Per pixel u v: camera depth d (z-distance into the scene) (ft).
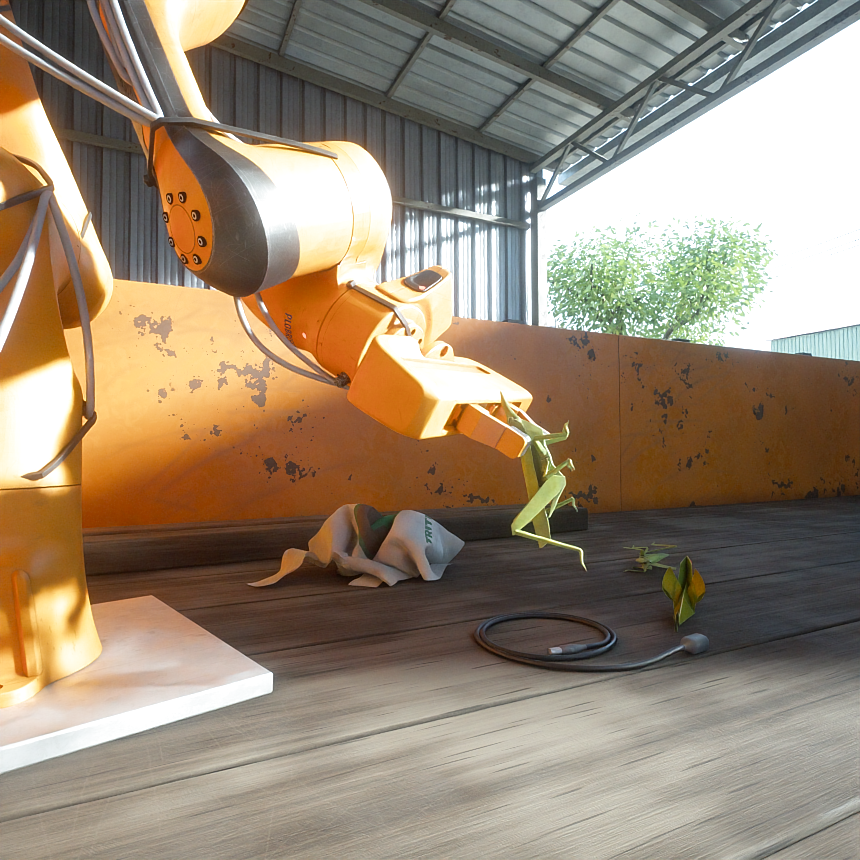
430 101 17.949
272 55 16.188
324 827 0.919
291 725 1.257
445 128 18.561
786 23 13.852
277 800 0.990
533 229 19.913
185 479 3.850
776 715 1.297
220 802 0.986
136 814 0.954
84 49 14.427
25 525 1.374
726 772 1.070
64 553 1.458
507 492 4.965
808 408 6.858
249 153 1.269
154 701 1.263
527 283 20.166
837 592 2.388
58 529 1.445
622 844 0.877
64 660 1.404
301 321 1.598
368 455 4.420
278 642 1.800
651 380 5.747
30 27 13.940
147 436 3.758
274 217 1.250
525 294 20.115
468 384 1.423
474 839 0.889
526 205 20.244
